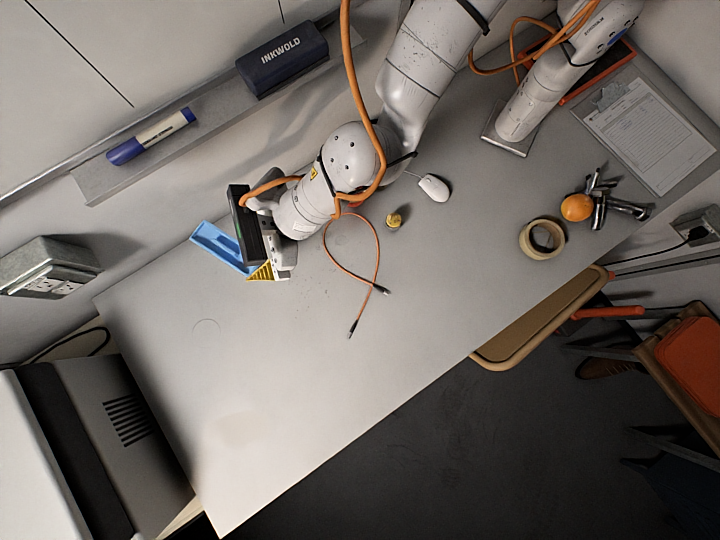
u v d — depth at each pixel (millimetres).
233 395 684
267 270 523
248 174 676
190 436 669
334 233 751
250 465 659
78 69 328
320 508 1359
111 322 712
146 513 559
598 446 1405
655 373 1041
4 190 388
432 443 1407
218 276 732
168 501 614
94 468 525
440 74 284
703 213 900
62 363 590
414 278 731
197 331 709
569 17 508
